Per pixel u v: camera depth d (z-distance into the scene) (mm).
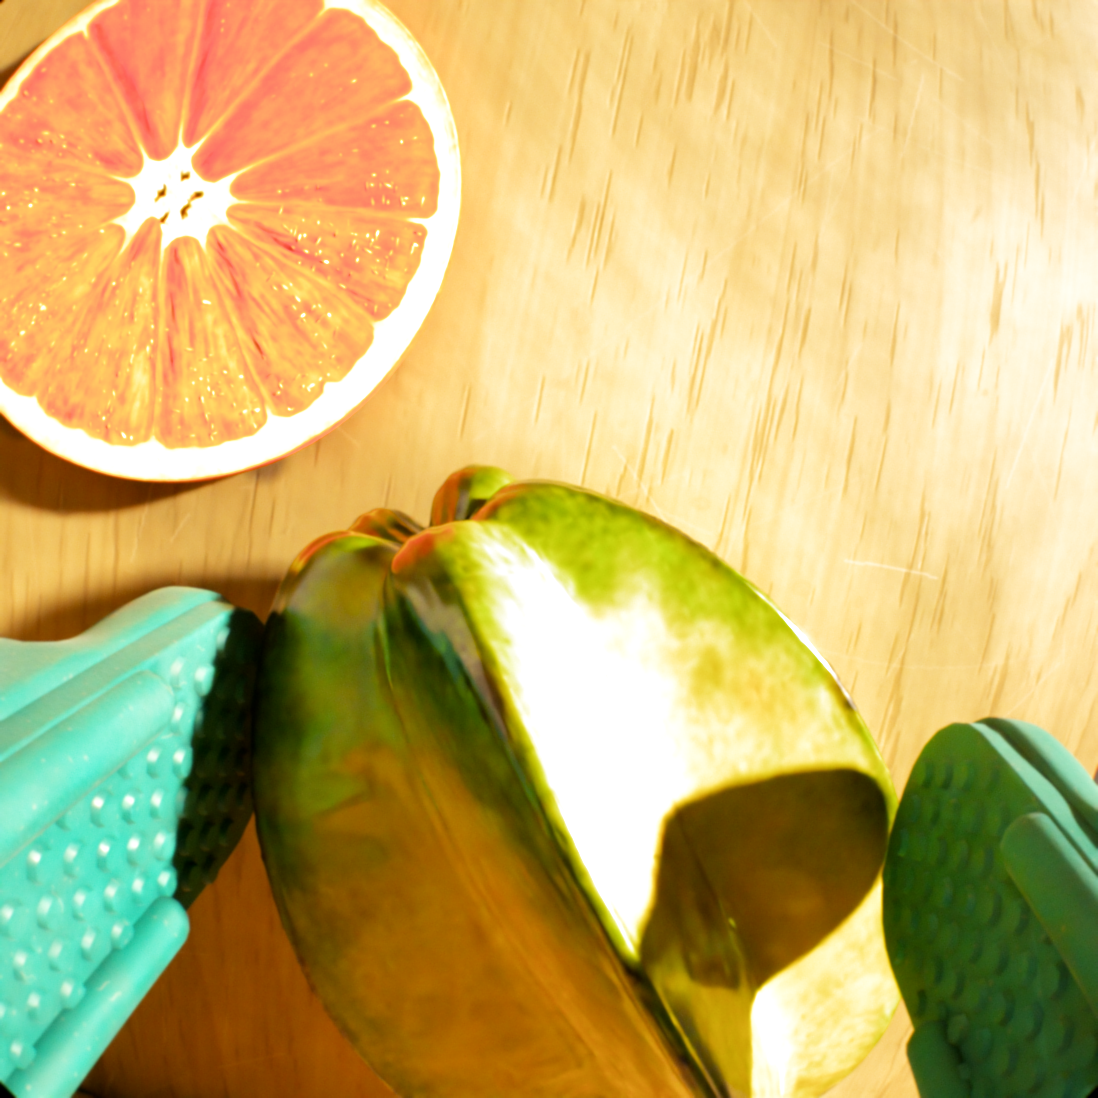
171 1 88
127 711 52
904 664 125
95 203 92
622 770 70
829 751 81
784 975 84
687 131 108
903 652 125
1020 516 124
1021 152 115
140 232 94
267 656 76
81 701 50
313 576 75
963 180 114
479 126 104
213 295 97
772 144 109
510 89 103
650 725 76
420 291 101
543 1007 79
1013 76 113
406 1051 79
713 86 107
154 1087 119
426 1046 79
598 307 110
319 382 101
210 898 115
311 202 97
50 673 51
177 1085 120
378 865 75
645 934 59
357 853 75
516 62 103
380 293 100
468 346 108
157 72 90
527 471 112
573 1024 79
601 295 110
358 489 109
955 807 68
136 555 106
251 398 100
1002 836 58
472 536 71
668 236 110
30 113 88
